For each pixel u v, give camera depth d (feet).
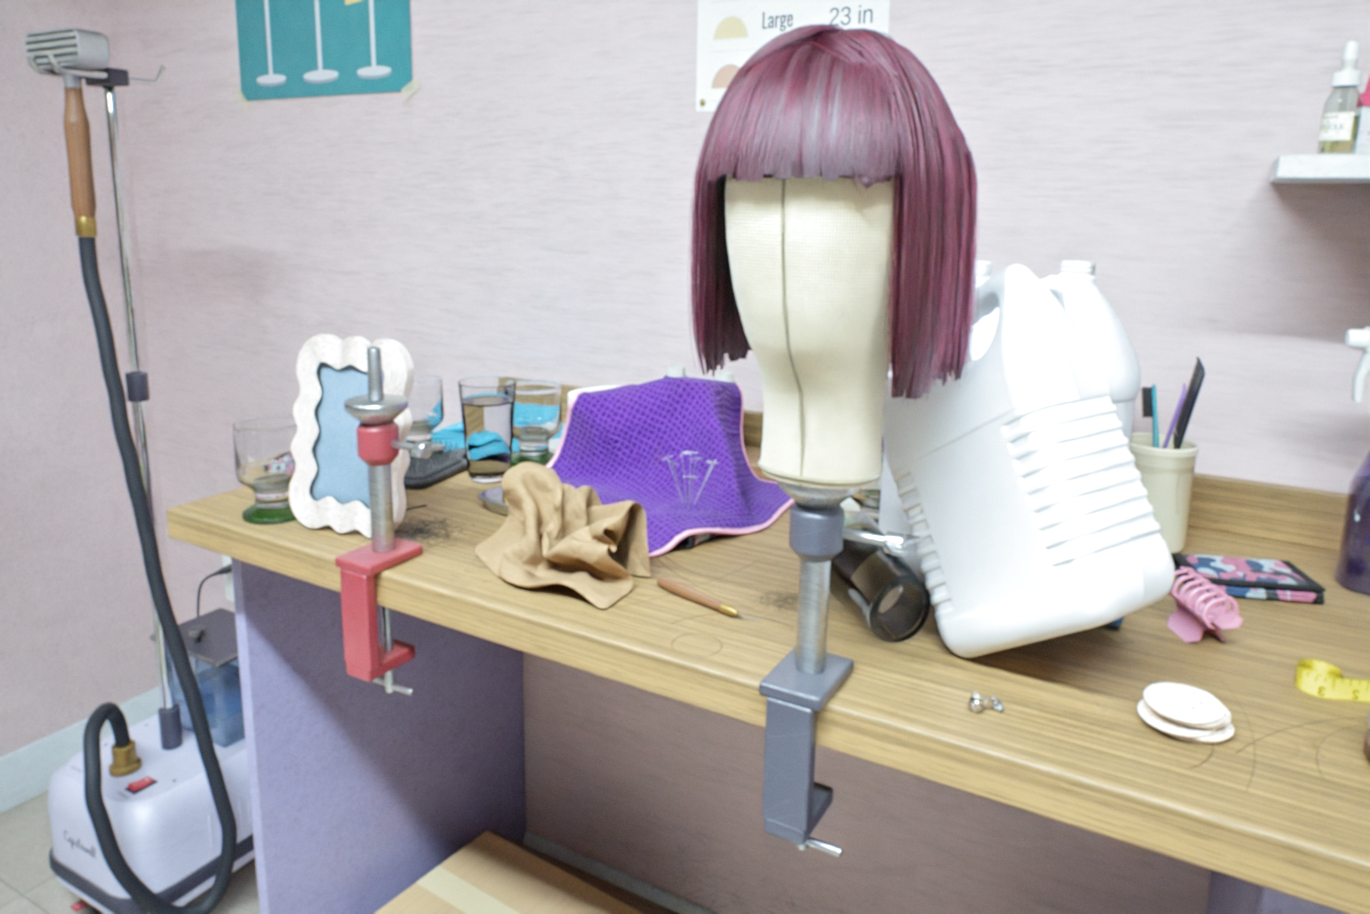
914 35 4.169
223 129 6.623
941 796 4.683
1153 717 2.349
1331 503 3.608
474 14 5.362
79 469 7.152
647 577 3.255
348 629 3.302
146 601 7.729
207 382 7.184
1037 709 2.445
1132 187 3.834
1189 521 3.865
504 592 3.109
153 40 6.859
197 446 7.382
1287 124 3.541
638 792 5.667
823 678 2.507
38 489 6.914
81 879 5.521
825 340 2.164
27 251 6.680
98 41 4.863
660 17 4.778
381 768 4.979
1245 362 3.732
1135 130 3.796
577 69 5.075
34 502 6.900
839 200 2.052
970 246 2.321
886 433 2.832
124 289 5.354
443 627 5.285
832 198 2.051
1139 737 2.324
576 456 4.333
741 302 2.266
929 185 2.046
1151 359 3.900
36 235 6.719
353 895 4.899
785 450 2.374
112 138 5.196
